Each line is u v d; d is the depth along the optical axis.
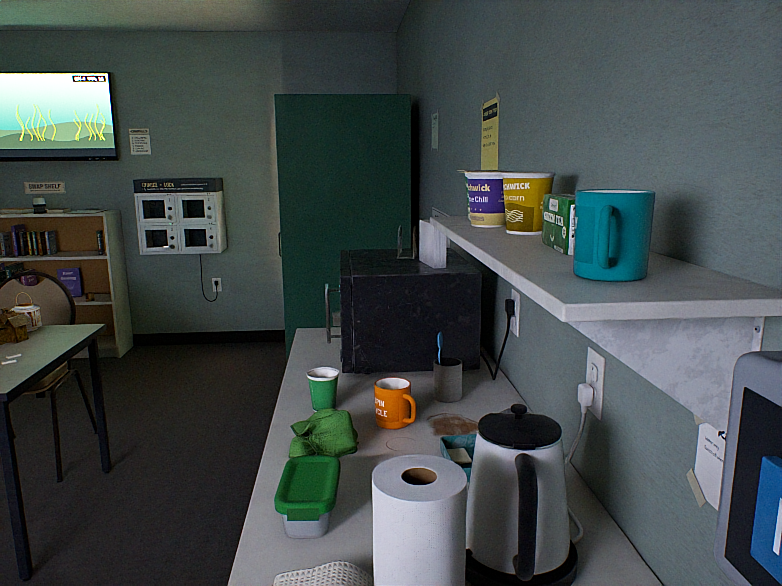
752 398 0.352
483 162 1.936
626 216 0.652
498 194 1.196
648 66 0.887
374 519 0.718
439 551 0.688
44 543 2.480
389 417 1.377
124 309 4.930
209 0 3.783
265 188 4.942
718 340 0.667
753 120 0.664
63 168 4.795
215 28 4.587
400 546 0.688
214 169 4.882
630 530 0.981
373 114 3.295
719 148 0.725
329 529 1.016
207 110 4.787
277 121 3.265
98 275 4.971
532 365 1.480
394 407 1.371
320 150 3.313
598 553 0.947
